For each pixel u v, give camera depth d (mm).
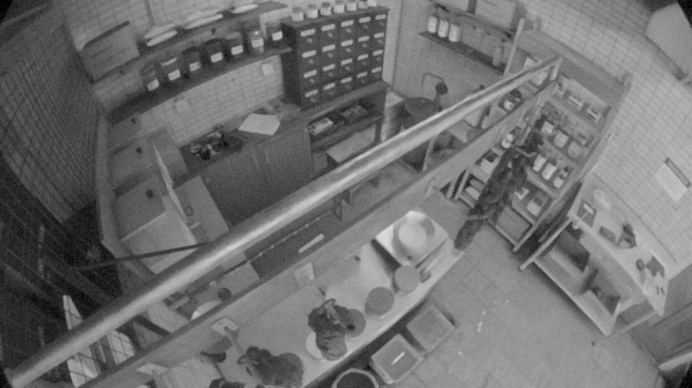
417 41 2530
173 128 1837
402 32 2607
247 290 275
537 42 1339
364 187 2806
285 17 1814
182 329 242
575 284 1874
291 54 1892
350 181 285
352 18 1881
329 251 330
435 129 336
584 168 1752
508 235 2348
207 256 222
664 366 1217
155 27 1187
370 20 1990
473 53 2012
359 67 2270
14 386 99
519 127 1975
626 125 1292
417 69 2736
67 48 942
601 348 1645
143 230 838
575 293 1823
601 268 1883
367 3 1908
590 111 1330
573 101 1391
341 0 1778
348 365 1781
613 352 1585
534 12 1480
